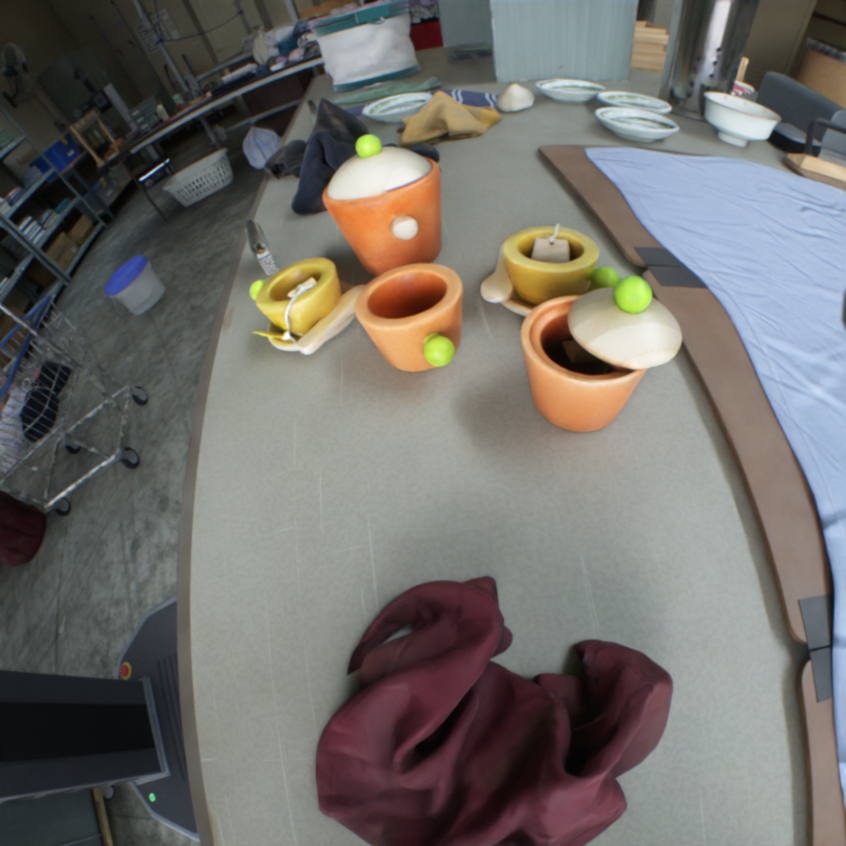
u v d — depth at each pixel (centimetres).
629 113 20.9
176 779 83.3
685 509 16.9
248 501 20.1
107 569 127.2
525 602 17.4
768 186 18.2
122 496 131.2
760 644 15.7
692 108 20.6
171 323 146.1
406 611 17.2
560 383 14.3
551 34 19.3
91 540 131.3
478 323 19.8
